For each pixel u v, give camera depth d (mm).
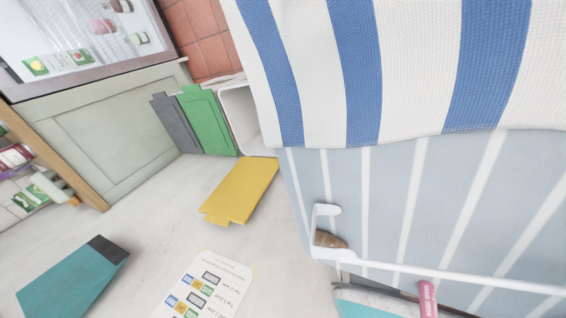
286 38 126
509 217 130
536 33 81
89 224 878
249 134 929
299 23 118
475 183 127
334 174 176
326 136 154
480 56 92
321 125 150
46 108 758
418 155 133
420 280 208
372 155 148
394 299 258
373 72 116
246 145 915
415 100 114
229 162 1028
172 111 920
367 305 267
